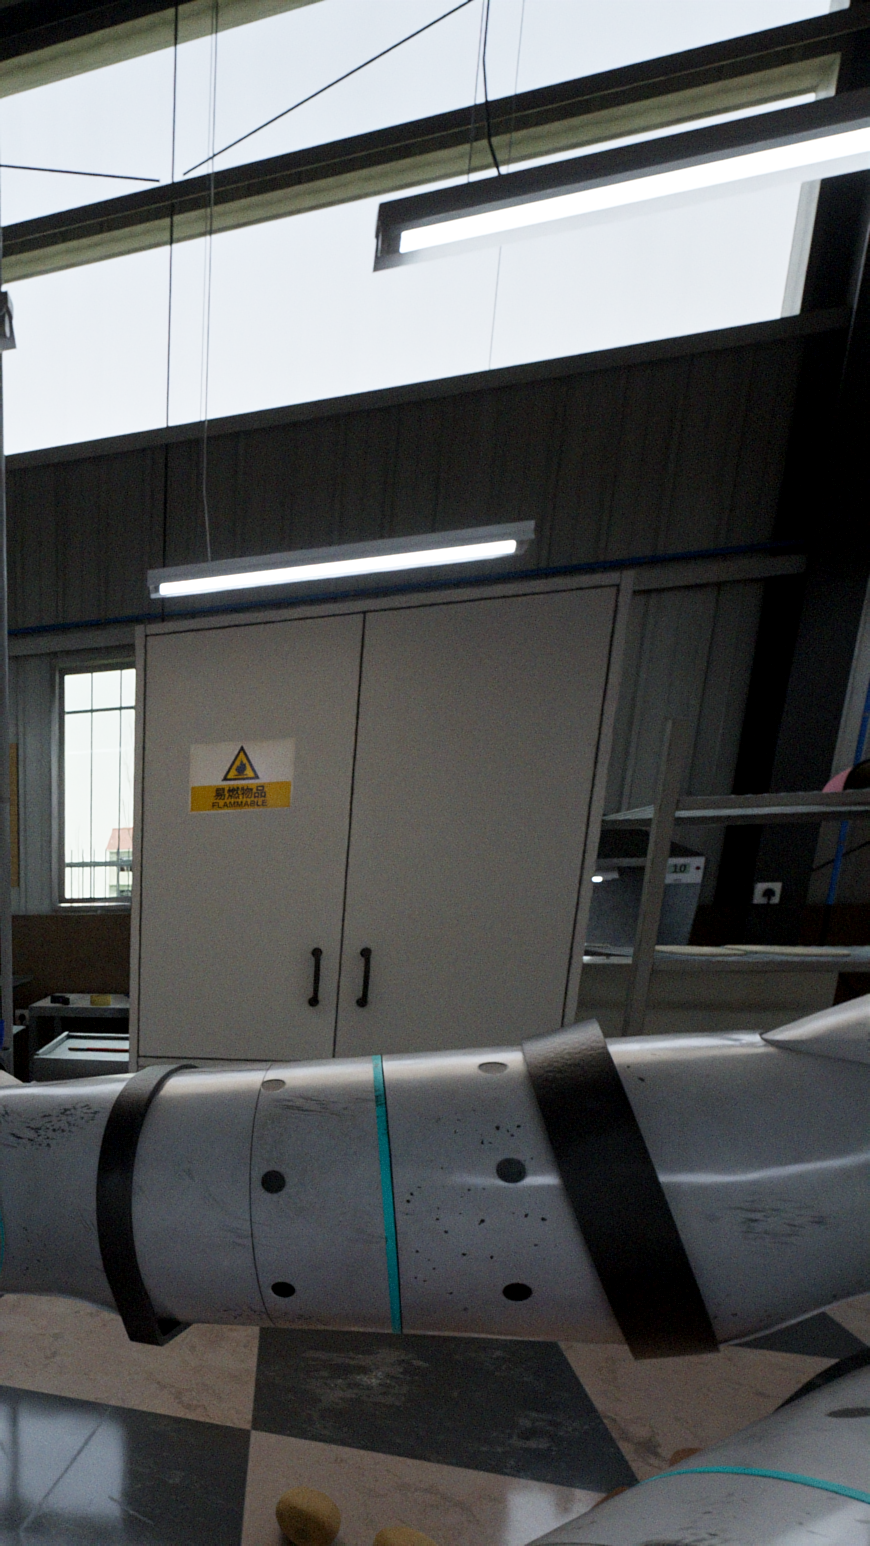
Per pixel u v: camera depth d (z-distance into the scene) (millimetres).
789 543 3507
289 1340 967
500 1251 257
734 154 1507
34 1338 981
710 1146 237
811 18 3145
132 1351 949
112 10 3821
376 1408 835
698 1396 846
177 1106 311
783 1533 129
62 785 4650
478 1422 810
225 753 1661
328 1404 843
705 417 3542
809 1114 230
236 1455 768
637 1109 248
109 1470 751
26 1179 339
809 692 3391
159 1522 687
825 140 1455
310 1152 281
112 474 4225
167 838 1729
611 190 1545
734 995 1897
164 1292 309
